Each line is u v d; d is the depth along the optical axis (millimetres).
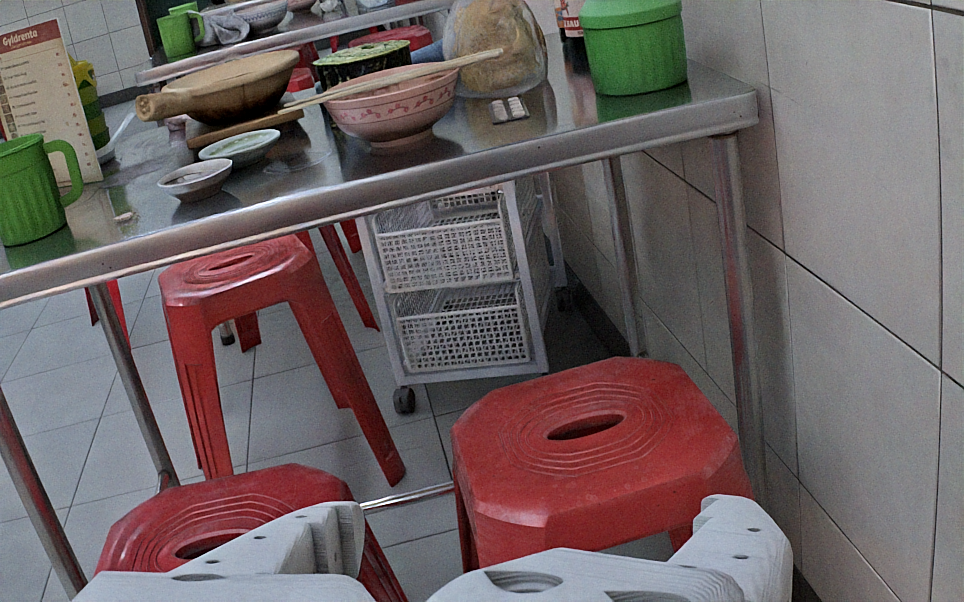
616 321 1997
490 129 1014
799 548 1236
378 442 1802
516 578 75
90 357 2685
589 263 2119
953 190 710
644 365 1126
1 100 1180
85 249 913
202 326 1630
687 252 1422
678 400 1045
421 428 1996
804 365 1088
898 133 770
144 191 1081
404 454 1916
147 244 917
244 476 1064
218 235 927
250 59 1301
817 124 912
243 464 1992
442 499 1752
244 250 1805
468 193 1857
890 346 873
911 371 843
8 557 1801
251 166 1078
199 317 1626
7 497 2025
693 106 964
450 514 1706
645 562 82
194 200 987
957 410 776
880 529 977
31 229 980
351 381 1764
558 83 1159
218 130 1177
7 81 1164
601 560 82
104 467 2079
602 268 2005
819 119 905
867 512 1001
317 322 1708
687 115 965
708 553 112
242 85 1153
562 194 2221
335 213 941
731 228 1053
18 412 2431
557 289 2503
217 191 999
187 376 1670
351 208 941
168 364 2535
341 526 141
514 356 2016
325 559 131
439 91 991
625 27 1005
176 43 2352
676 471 927
